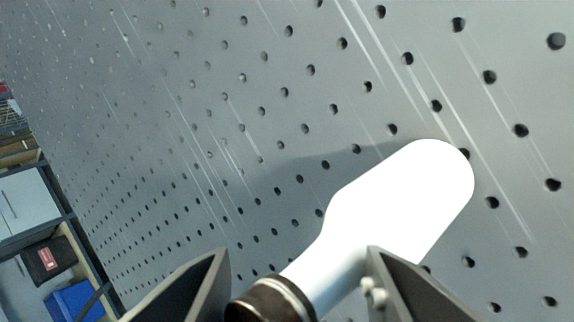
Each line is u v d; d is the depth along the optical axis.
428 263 0.211
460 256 0.197
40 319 3.356
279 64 0.234
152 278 0.482
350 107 0.211
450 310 0.098
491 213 0.180
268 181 0.276
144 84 0.342
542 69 0.149
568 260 0.165
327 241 0.127
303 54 0.220
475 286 0.197
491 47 0.157
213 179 0.321
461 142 0.178
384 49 0.187
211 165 0.316
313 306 0.107
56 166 0.586
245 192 0.298
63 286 3.540
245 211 0.306
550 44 0.151
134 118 0.375
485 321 0.091
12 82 0.591
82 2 0.366
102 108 0.414
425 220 0.138
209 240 0.358
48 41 0.449
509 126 0.163
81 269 3.160
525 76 0.153
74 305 2.967
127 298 0.572
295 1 0.211
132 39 0.331
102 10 0.347
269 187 0.277
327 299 0.114
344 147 0.222
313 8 0.205
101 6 0.346
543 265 0.172
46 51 0.463
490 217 0.181
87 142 0.474
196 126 0.318
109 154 0.442
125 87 0.366
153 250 0.451
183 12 0.276
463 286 0.202
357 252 0.126
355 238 0.128
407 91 0.187
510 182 0.170
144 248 0.466
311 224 0.262
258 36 0.237
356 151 0.221
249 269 0.330
